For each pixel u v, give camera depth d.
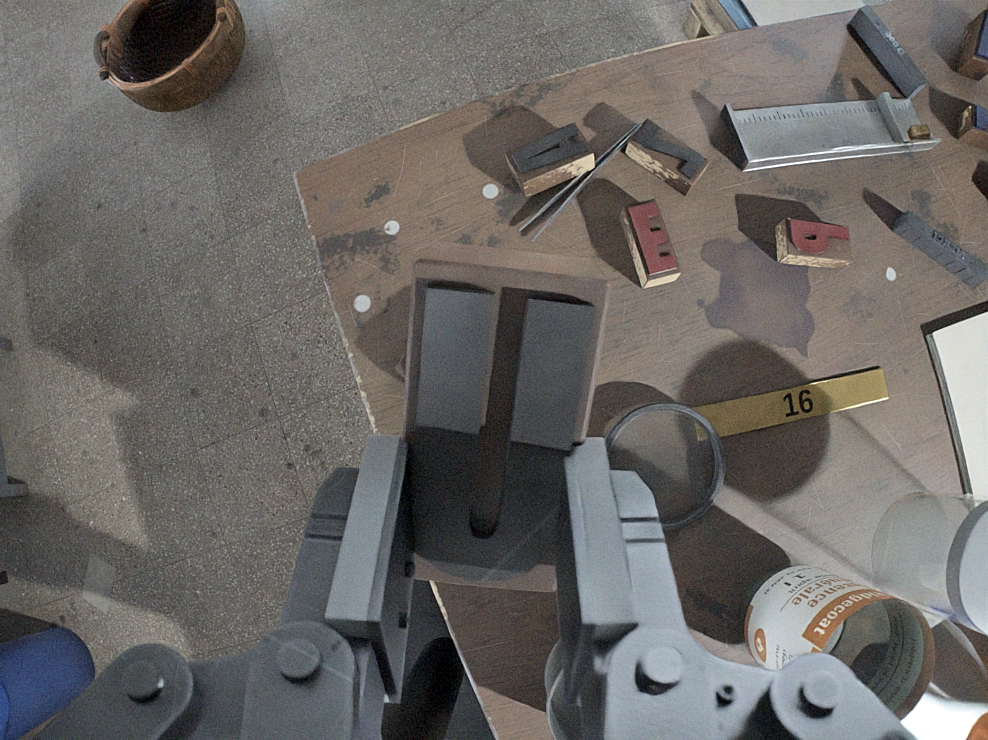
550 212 0.429
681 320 0.415
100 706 0.053
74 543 1.442
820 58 0.434
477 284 0.086
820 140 0.423
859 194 0.418
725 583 0.391
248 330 1.477
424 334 0.086
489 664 0.395
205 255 1.511
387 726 0.855
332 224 0.438
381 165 0.441
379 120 1.525
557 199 0.426
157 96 1.370
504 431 0.094
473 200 0.433
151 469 1.452
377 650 0.072
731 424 0.401
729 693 0.061
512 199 0.432
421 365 0.088
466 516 0.096
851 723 0.053
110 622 1.409
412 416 0.093
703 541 0.396
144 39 1.494
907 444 0.393
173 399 1.469
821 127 0.424
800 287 0.412
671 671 0.059
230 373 1.467
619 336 0.416
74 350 1.508
